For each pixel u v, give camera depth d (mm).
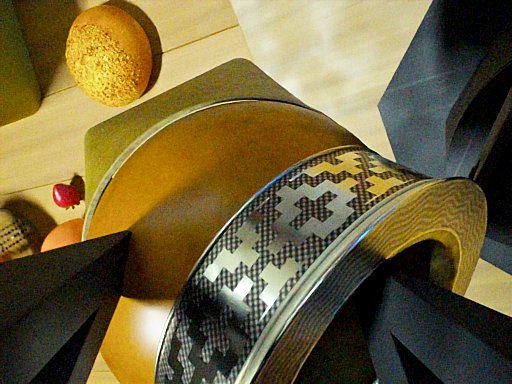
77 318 74
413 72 296
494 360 63
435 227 98
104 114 437
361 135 334
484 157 174
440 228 100
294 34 326
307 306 76
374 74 315
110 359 108
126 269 98
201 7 357
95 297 81
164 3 368
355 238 80
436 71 290
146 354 98
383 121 315
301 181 95
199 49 372
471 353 68
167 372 94
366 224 82
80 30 371
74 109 450
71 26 413
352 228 82
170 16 371
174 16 369
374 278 98
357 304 105
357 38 310
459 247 115
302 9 317
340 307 84
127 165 113
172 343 92
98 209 114
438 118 301
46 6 415
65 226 462
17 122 489
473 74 277
